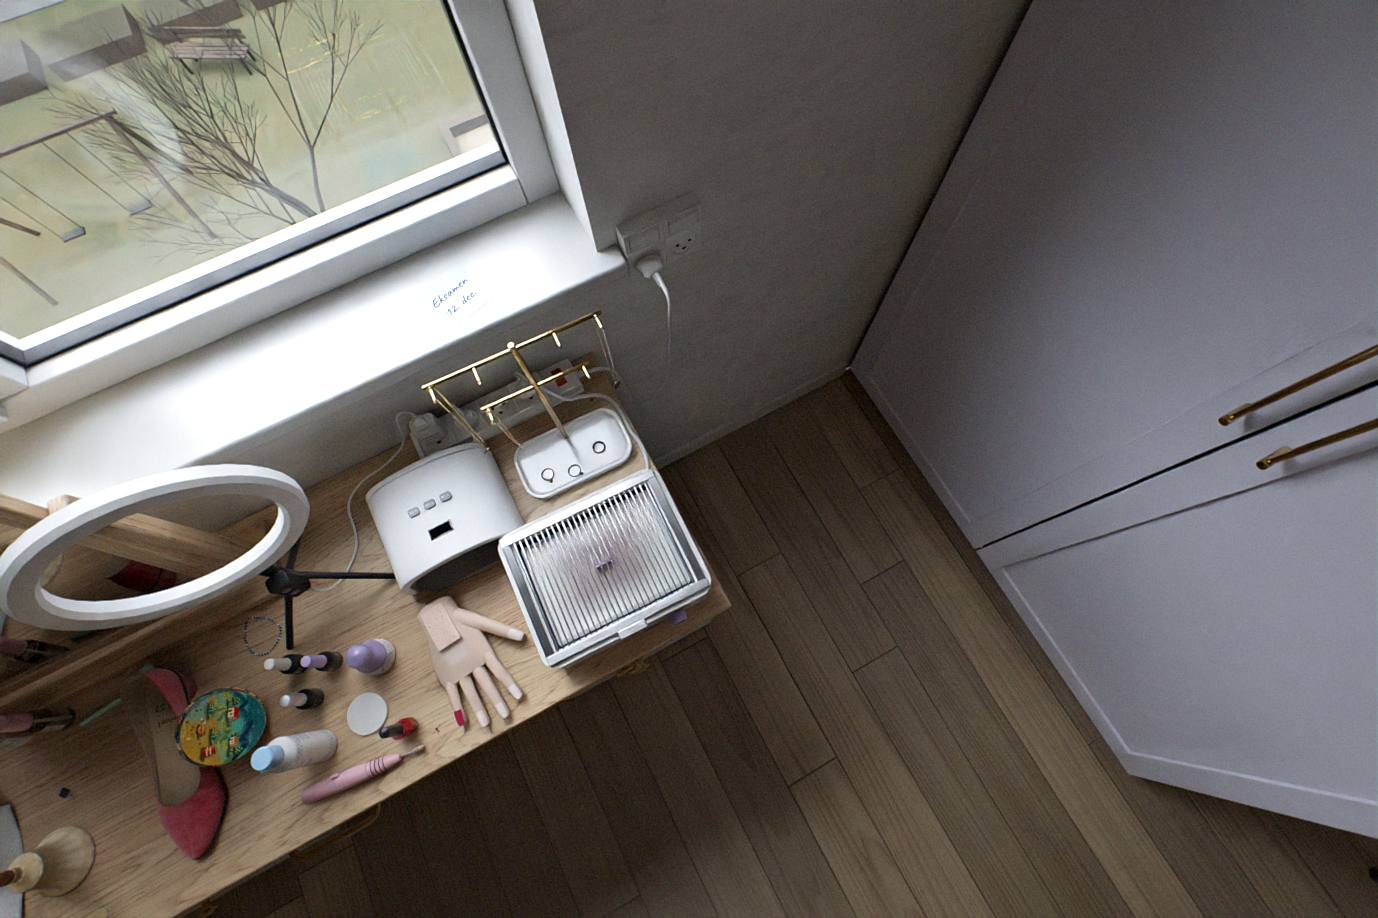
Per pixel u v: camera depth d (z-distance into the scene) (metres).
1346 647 0.832
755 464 1.773
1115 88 0.764
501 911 1.448
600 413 1.007
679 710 1.576
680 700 1.584
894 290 1.394
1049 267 0.983
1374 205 0.597
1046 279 1.000
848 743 1.547
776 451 1.784
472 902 1.455
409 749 0.867
